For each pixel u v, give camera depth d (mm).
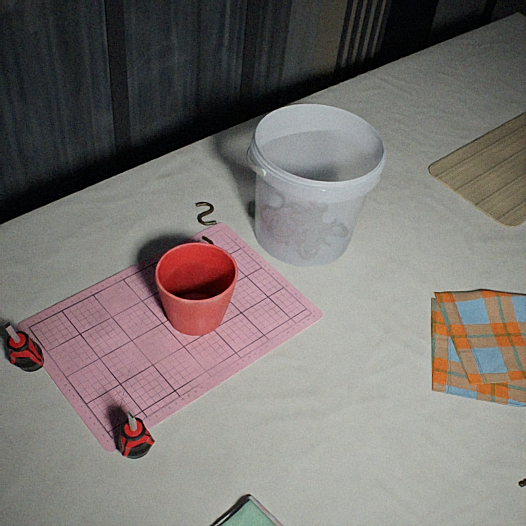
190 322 882
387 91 1404
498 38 1628
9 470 765
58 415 821
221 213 1099
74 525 729
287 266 1029
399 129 1310
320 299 989
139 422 749
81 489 758
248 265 1020
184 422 831
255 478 788
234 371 886
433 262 1064
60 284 966
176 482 776
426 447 835
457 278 1045
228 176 1165
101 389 849
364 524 760
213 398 858
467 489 800
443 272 1051
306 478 793
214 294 955
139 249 1028
